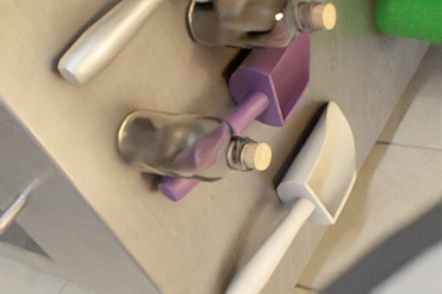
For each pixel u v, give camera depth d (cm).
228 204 52.0
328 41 60.4
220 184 51.0
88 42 37.7
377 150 77.3
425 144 74.9
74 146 40.2
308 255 61.8
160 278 47.2
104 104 41.6
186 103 47.2
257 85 48.3
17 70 36.8
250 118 48.0
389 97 70.6
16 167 44.5
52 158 39.2
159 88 45.1
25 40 36.9
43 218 50.2
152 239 46.1
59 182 41.1
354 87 64.8
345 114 64.1
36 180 44.4
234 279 52.4
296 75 54.0
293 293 68.0
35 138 38.2
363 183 74.6
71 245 51.7
